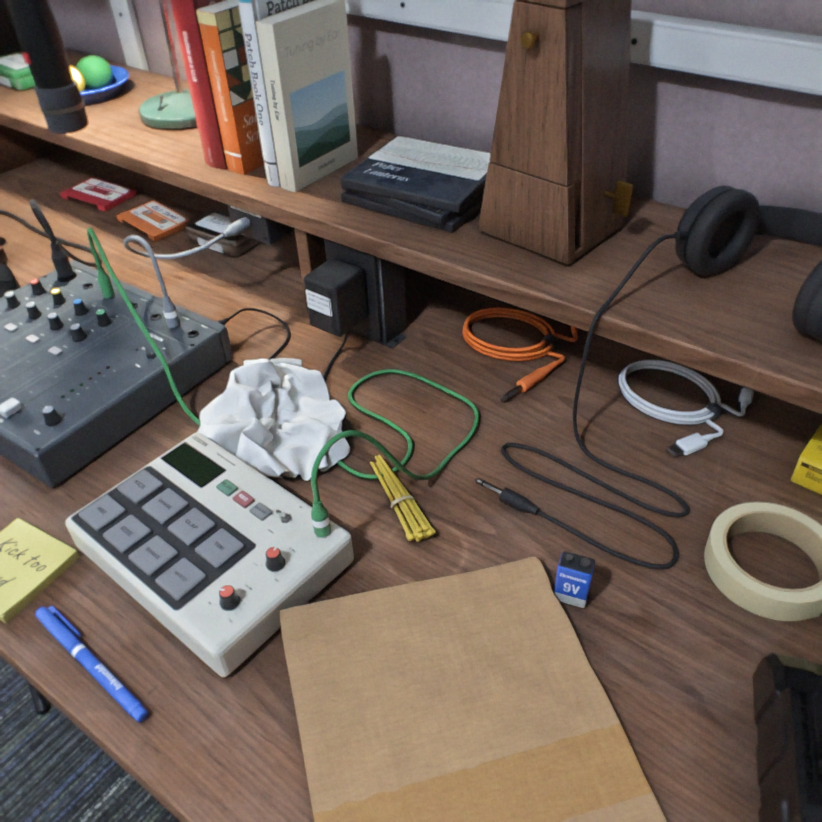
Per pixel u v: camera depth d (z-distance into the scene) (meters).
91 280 0.923
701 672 0.569
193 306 0.961
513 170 0.708
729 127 0.752
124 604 0.631
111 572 0.629
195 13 0.806
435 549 0.663
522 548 0.660
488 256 0.746
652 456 0.738
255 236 0.916
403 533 0.677
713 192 0.668
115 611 0.626
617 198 0.721
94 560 0.649
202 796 0.514
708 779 0.511
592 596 0.622
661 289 0.692
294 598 0.599
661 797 0.504
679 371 0.827
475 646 0.580
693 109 0.763
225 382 0.845
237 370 0.781
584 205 0.707
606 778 0.510
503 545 0.664
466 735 0.532
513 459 0.737
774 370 0.601
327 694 0.550
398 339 0.891
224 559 0.607
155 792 0.523
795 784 0.443
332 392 0.826
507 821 0.492
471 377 0.837
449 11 0.831
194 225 1.067
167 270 1.029
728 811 0.496
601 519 0.682
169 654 0.595
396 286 0.856
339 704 0.548
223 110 0.860
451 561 0.653
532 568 0.628
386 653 0.572
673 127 0.785
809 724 0.464
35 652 0.600
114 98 1.114
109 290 0.884
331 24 0.813
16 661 0.595
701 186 0.801
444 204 0.772
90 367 0.794
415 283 0.984
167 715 0.557
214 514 0.647
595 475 0.722
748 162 0.760
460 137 0.946
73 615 0.624
